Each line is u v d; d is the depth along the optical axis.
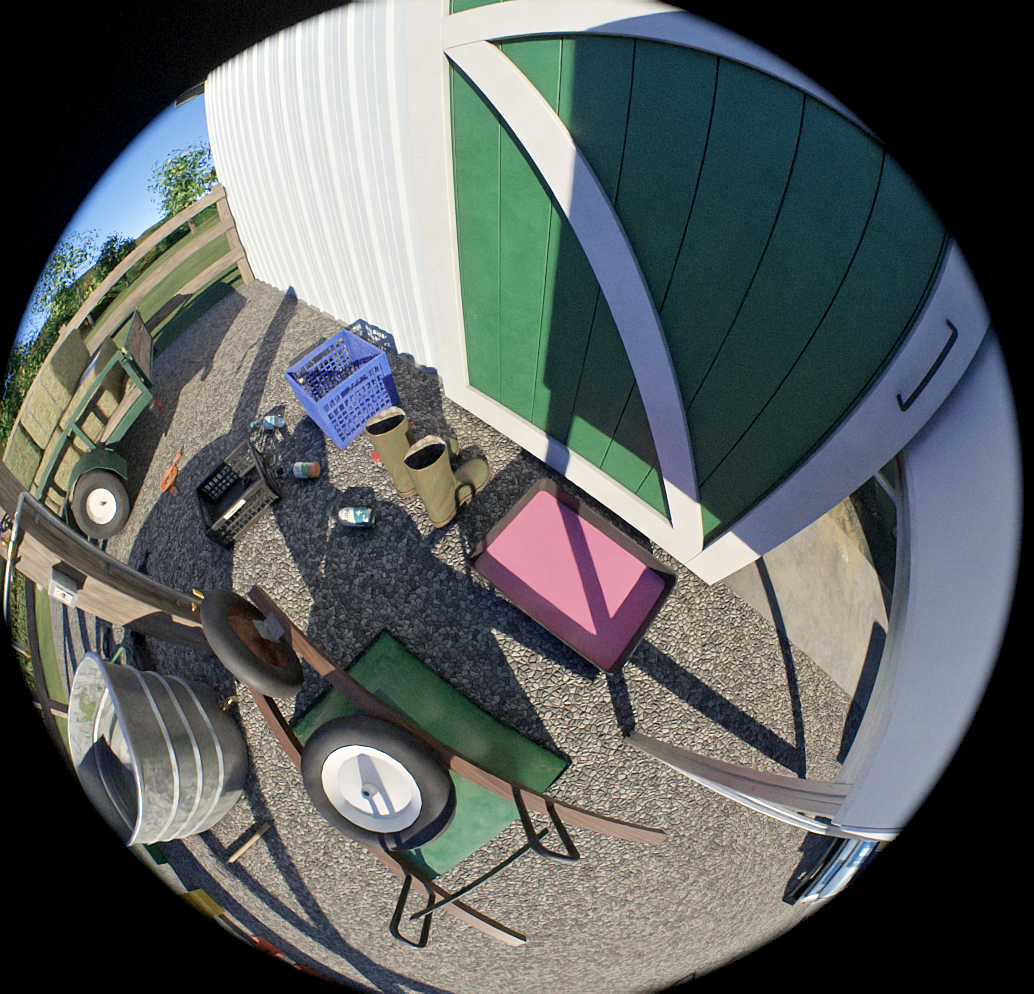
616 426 0.913
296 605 1.025
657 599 1.031
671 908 0.404
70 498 0.682
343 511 1.124
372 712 0.646
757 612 1.018
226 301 2.215
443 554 1.132
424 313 1.222
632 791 0.753
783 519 0.645
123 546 1.045
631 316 0.609
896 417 0.278
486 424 1.377
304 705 0.864
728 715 0.849
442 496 1.014
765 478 0.647
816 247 0.246
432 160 0.526
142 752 0.259
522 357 0.964
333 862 0.548
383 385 1.301
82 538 0.333
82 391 0.626
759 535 0.739
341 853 0.581
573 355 0.830
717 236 0.371
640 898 0.478
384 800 0.503
